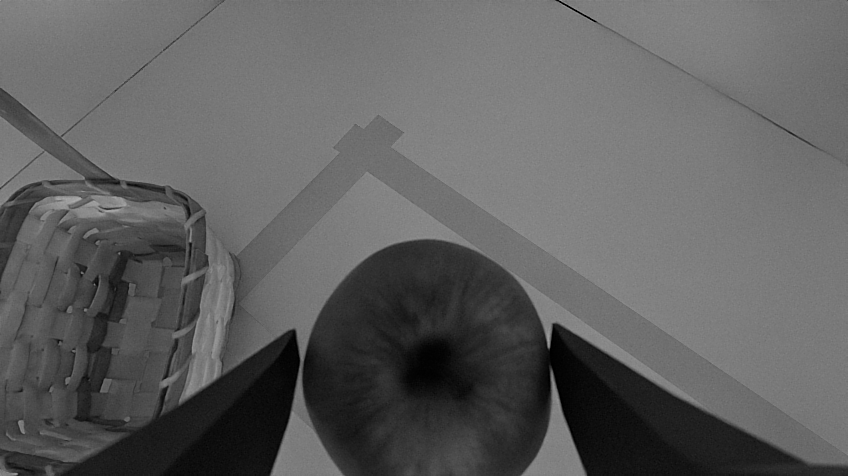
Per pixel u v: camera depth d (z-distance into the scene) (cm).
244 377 9.8
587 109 48.2
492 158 46.6
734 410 38.3
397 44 51.5
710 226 43.7
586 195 45.0
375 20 52.7
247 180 46.4
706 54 46.4
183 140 48.1
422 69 50.3
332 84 50.0
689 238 43.4
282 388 11.0
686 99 48.4
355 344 10.8
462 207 44.9
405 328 10.9
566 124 47.7
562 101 48.6
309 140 47.7
